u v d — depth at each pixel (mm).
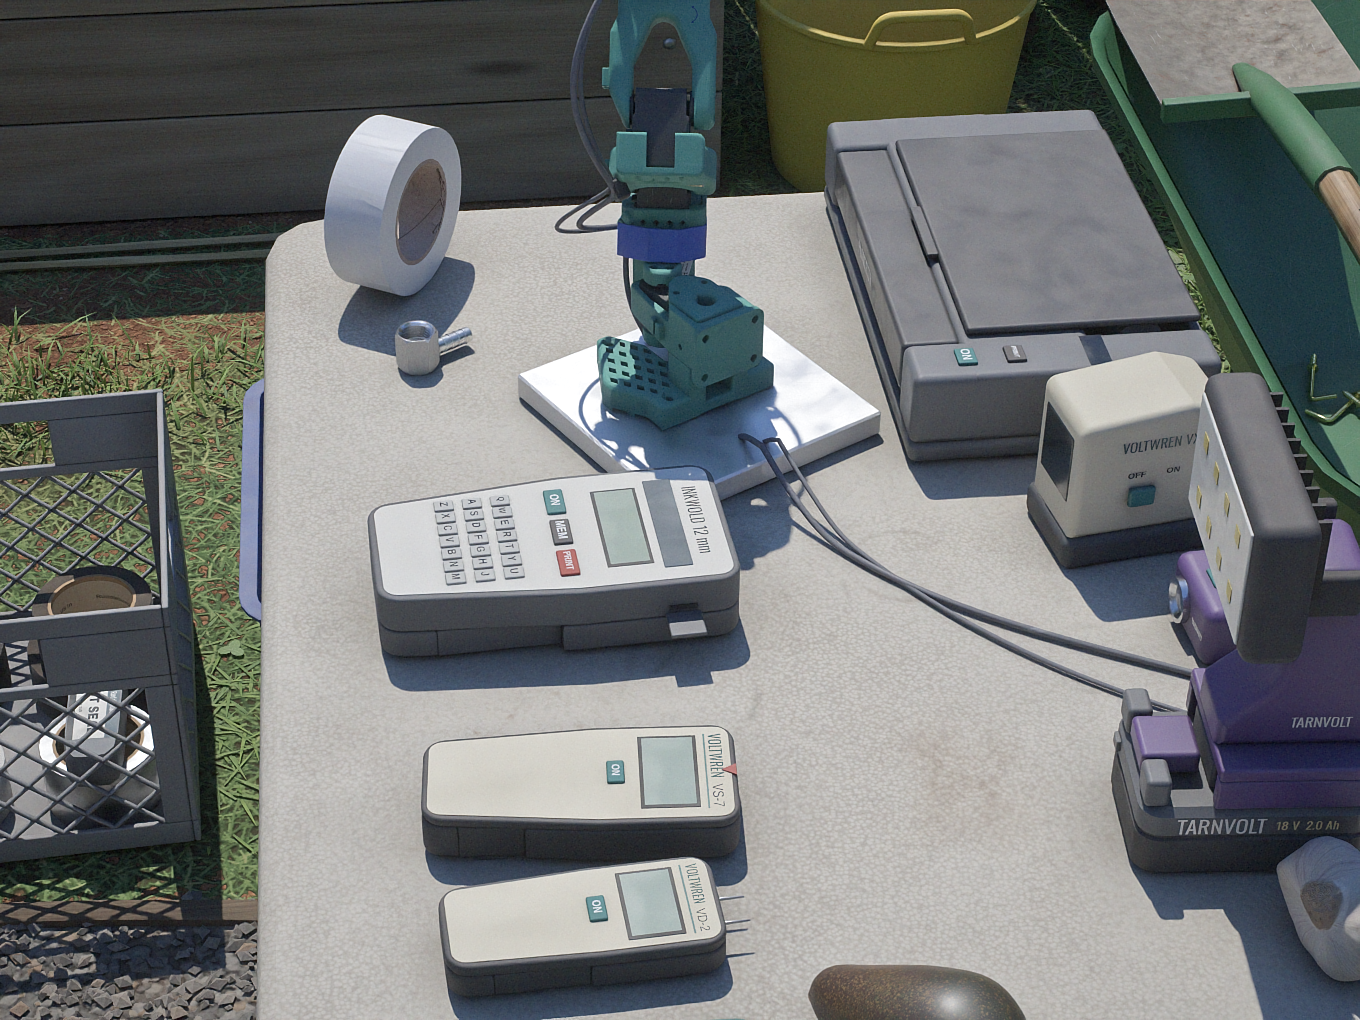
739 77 3539
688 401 1565
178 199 3204
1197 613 1416
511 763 1311
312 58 3109
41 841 2311
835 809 1331
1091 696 1403
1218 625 1402
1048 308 1580
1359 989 1237
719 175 3276
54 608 2458
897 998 1155
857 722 1385
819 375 1616
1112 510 1472
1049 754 1366
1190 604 1426
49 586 2465
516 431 1595
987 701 1399
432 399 1621
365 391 1628
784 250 1767
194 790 2308
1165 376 1465
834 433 1568
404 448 1579
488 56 3135
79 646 2186
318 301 1710
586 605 1403
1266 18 2415
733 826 1288
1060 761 1362
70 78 3087
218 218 3228
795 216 1803
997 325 1564
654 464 1539
